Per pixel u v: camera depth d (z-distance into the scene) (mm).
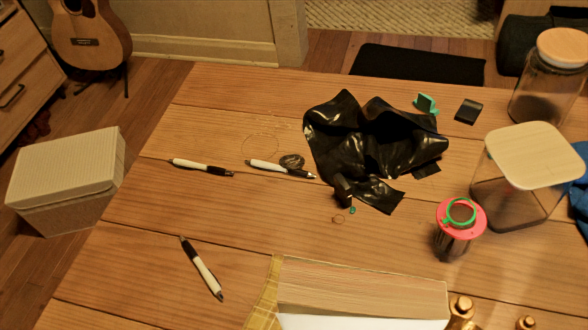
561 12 2161
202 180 779
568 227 641
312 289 387
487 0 2298
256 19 1975
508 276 605
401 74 1990
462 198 588
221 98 916
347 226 685
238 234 698
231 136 841
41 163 1533
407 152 741
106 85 2199
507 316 571
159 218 736
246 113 878
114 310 639
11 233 1666
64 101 2155
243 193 750
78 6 1998
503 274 607
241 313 615
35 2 2265
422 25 2219
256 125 853
